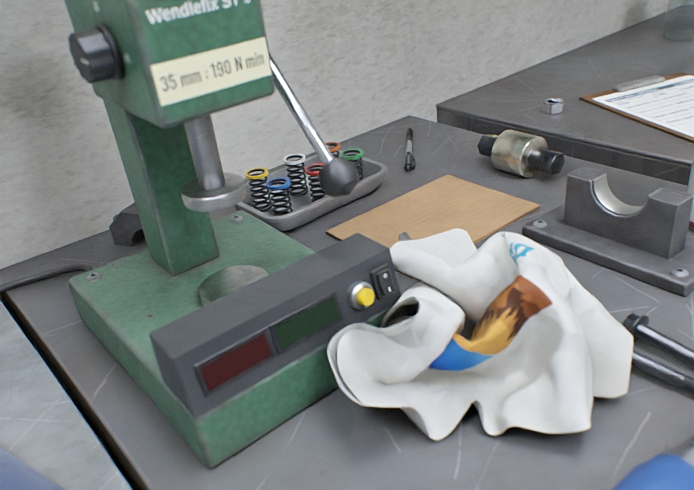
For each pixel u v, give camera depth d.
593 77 1.014
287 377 0.436
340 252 0.472
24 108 0.651
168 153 0.505
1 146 0.650
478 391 0.453
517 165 0.725
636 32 1.194
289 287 0.439
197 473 0.422
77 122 0.684
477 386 0.455
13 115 0.648
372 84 0.908
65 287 0.640
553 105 0.895
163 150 0.502
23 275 0.669
